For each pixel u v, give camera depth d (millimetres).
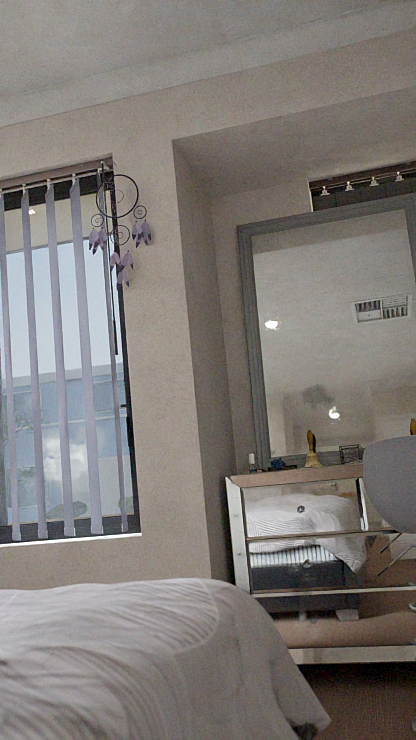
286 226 3195
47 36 2533
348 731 2161
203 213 3151
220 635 1087
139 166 2770
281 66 2673
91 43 2593
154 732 743
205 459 2612
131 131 2800
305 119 2694
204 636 1035
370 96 2575
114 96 2831
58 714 658
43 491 2715
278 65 2676
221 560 2651
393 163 3155
